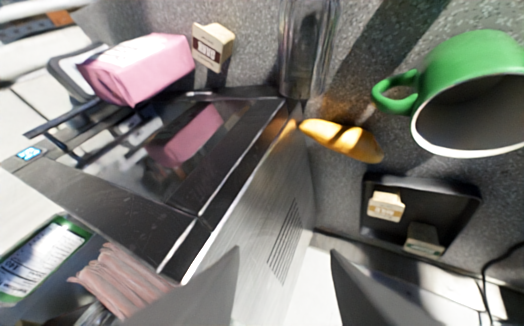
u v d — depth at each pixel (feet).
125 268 0.859
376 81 0.820
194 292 0.216
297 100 0.952
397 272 1.517
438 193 1.052
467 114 0.671
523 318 1.205
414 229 1.233
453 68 0.508
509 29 0.583
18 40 3.791
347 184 1.331
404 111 0.594
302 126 0.991
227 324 0.286
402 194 1.165
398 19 0.665
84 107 1.129
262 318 0.940
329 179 1.378
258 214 0.761
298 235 1.284
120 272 0.836
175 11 1.011
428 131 0.652
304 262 1.786
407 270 1.511
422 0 0.616
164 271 0.421
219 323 0.255
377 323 0.194
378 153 0.924
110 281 0.828
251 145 0.654
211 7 0.914
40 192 0.792
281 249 1.038
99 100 1.182
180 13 1.006
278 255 1.011
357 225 1.616
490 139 0.567
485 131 0.593
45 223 0.952
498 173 0.865
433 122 0.686
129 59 0.872
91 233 1.045
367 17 0.695
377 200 1.087
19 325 1.343
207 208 0.510
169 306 0.193
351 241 1.762
